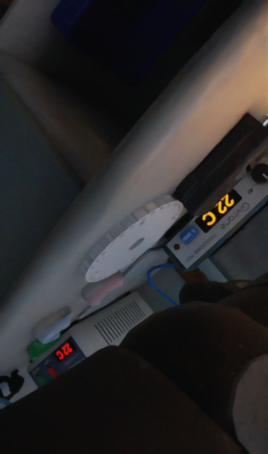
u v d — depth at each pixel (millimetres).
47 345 495
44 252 241
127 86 663
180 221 447
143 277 715
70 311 379
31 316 303
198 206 275
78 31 446
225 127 242
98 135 381
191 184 276
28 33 390
